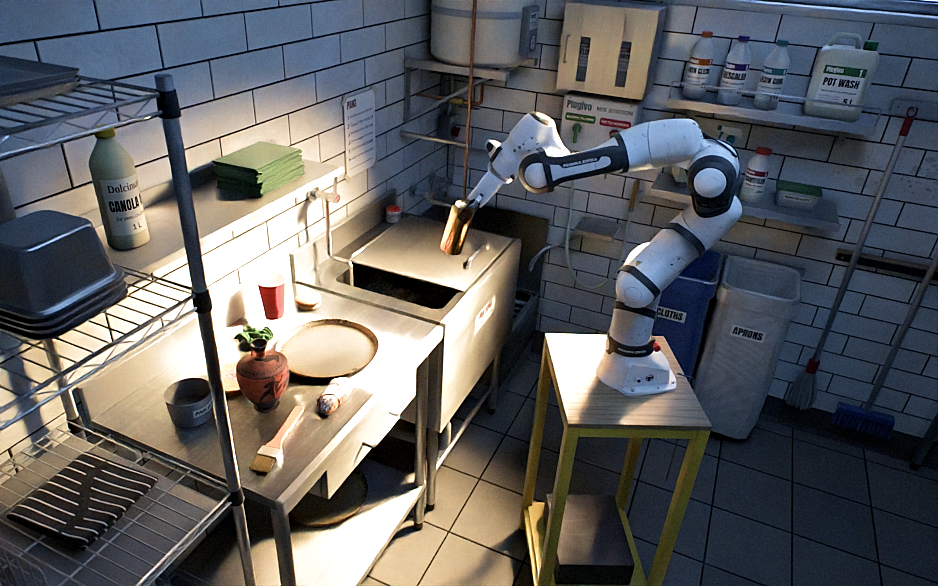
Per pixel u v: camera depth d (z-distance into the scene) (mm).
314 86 2120
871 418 2814
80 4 1342
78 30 1352
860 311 2729
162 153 1626
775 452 2912
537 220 3164
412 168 2913
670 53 2606
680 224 1569
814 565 2396
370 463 2430
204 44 1663
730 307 2612
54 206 1399
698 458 1752
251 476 1468
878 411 2880
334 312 2086
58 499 1300
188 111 1669
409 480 2365
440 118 3017
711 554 2419
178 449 1530
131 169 1352
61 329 993
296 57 2004
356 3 2221
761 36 2448
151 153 1596
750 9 2422
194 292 1113
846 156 2502
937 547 2493
